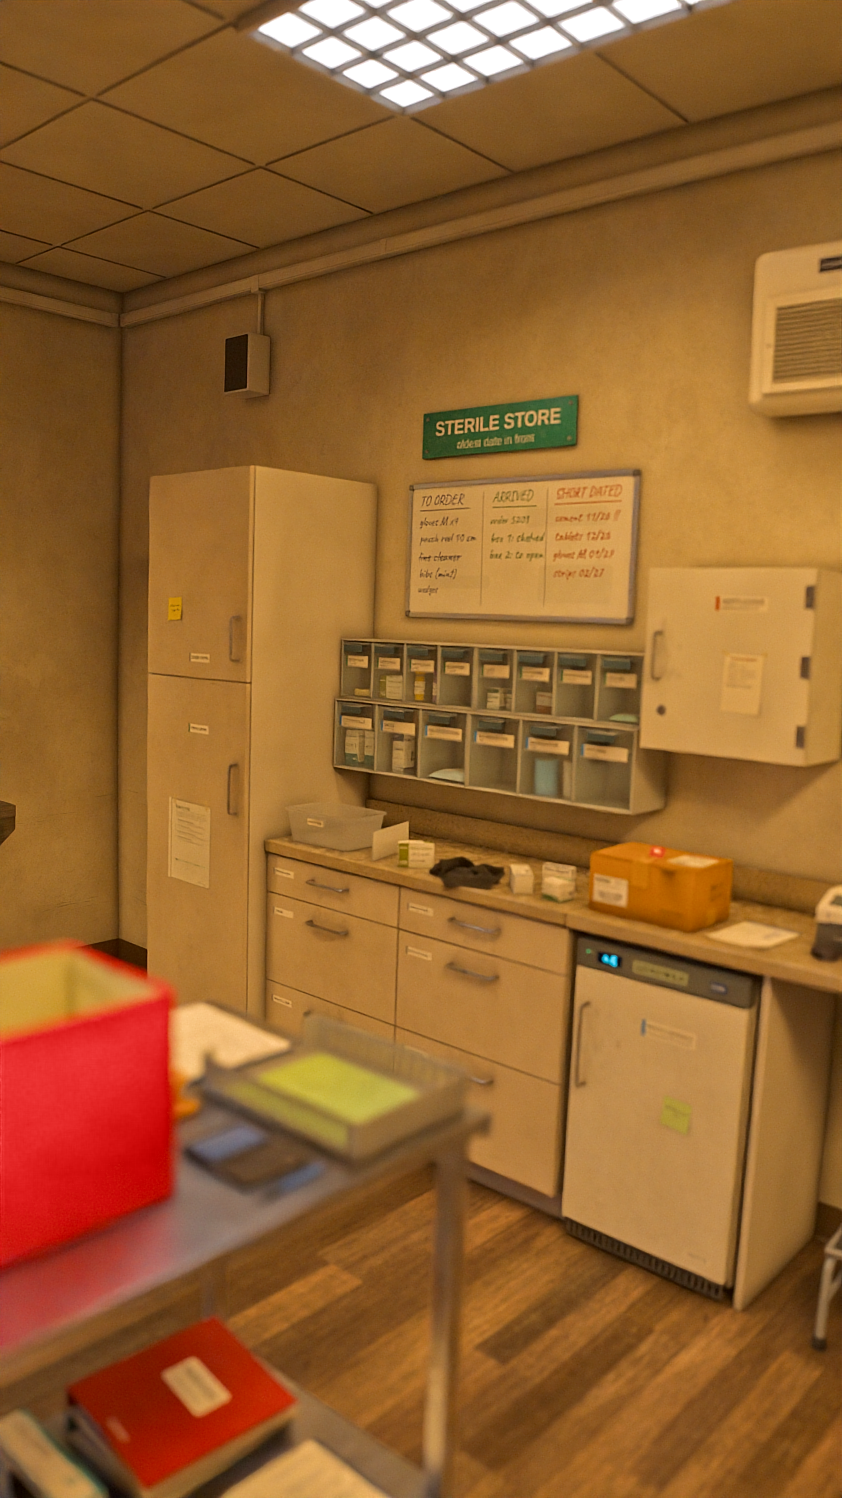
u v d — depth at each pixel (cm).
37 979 150.7
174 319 457.2
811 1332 253.7
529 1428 220.5
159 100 292.5
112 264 438.2
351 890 339.0
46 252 424.0
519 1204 310.1
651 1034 270.7
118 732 504.4
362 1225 296.4
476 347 353.2
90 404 475.5
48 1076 123.6
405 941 325.2
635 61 263.4
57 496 468.7
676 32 248.8
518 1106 300.9
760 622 270.1
